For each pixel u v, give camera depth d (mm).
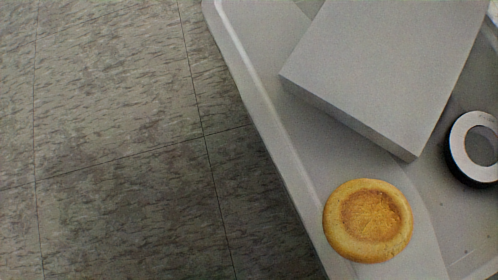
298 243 592
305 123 401
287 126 400
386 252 313
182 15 763
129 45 749
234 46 430
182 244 606
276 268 582
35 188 659
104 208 636
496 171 346
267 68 426
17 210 647
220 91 694
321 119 401
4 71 763
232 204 622
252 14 453
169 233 614
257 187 629
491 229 345
